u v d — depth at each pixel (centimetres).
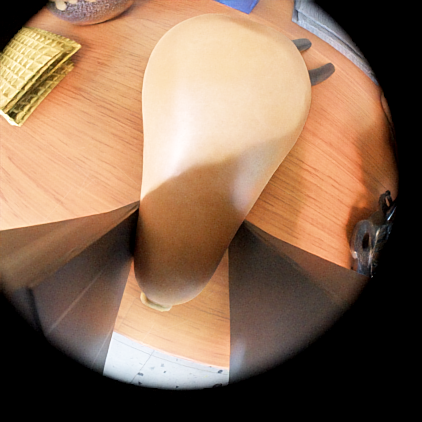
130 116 10.7
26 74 8.2
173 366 74.6
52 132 10.0
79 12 9.8
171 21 13.5
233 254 7.6
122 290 6.4
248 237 6.6
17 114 9.4
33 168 9.3
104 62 11.7
